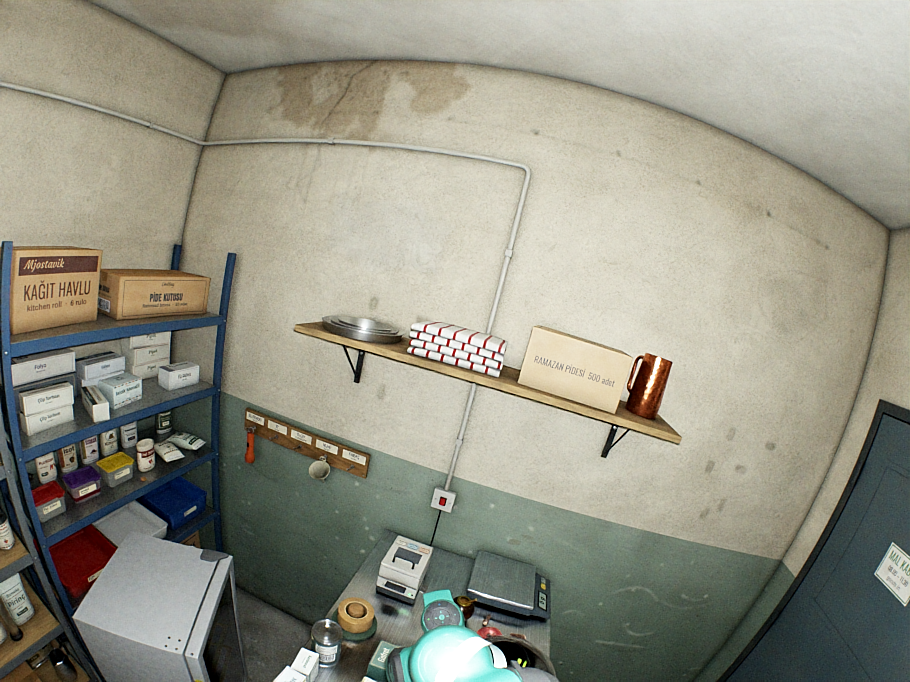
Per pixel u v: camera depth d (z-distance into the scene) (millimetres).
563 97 1125
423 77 1201
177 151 1313
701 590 1400
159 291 1219
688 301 1197
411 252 1365
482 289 1343
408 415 1500
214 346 1640
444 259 1347
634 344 1272
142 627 796
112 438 1346
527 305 1323
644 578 1443
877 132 513
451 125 1230
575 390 1093
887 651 527
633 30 712
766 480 1248
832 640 790
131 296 1100
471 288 1350
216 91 1341
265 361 1590
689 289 1187
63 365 1005
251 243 1490
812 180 959
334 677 876
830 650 775
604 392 1070
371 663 900
